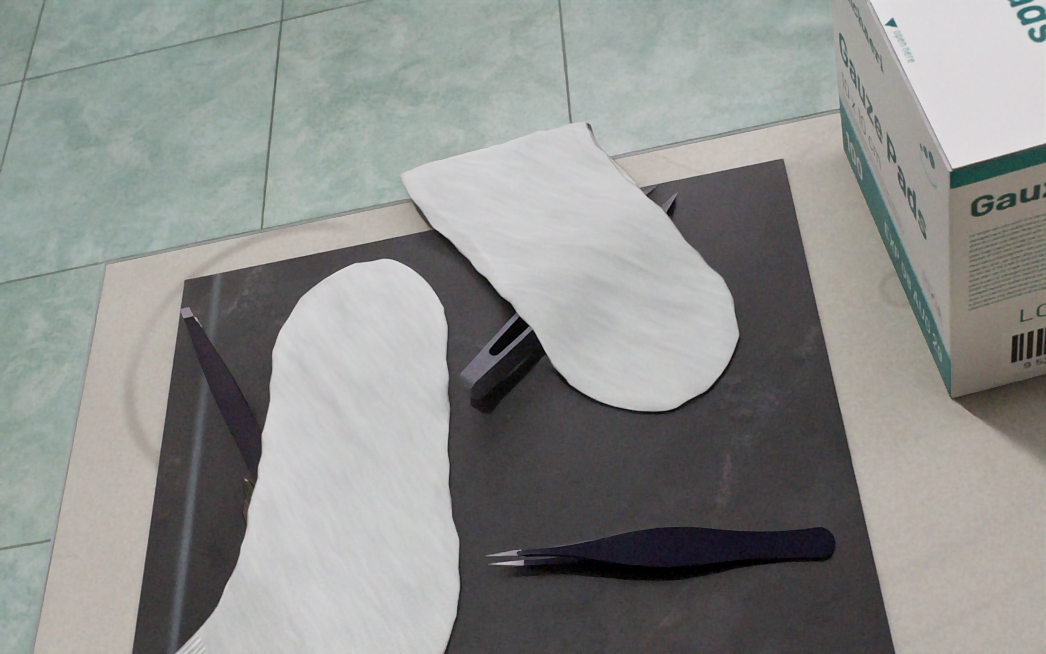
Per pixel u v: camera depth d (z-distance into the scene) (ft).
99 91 6.440
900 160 1.451
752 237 1.729
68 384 5.365
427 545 1.567
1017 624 1.363
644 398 1.616
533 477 1.597
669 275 1.711
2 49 6.836
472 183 1.870
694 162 1.835
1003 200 1.283
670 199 1.790
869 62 1.470
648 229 1.748
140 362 1.865
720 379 1.614
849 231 1.703
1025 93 1.272
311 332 1.805
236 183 5.824
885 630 1.387
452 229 1.840
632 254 1.725
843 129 1.740
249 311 1.866
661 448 1.578
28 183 6.162
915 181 1.406
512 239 1.804
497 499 1.591
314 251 1.910
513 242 1.799
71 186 6.077
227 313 1.874
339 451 1.678
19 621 4.751
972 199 1.274
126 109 6.309
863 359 1.588
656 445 1.582
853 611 1.407
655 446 1.581
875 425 1.533
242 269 1.917
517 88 5.749
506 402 1.670
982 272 1.363
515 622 1.492
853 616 1.404
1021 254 1.352
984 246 1.332
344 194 5.624
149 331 1.895
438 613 1.513
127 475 1.753
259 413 1.755
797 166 1.787
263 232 1.960
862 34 1.465
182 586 1.626
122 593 1.646
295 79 6.142
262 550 1.566
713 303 1.673
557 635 1.471
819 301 1.652
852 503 1.479
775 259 1.700
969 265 1.350
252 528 1.587
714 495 1.525
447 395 1.693
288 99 6.071
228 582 1.566
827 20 5.539
